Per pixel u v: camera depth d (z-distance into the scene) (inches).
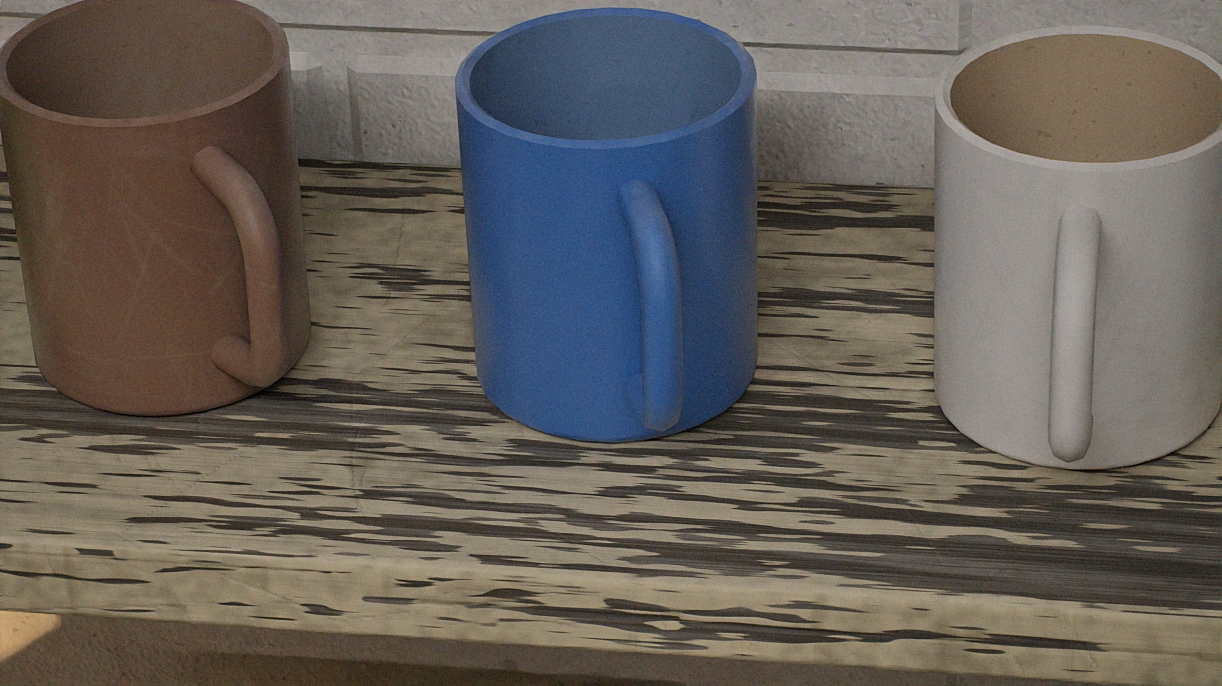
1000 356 37.91
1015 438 38.33
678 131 37.27
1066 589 36.61
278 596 37.84
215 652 49.49
